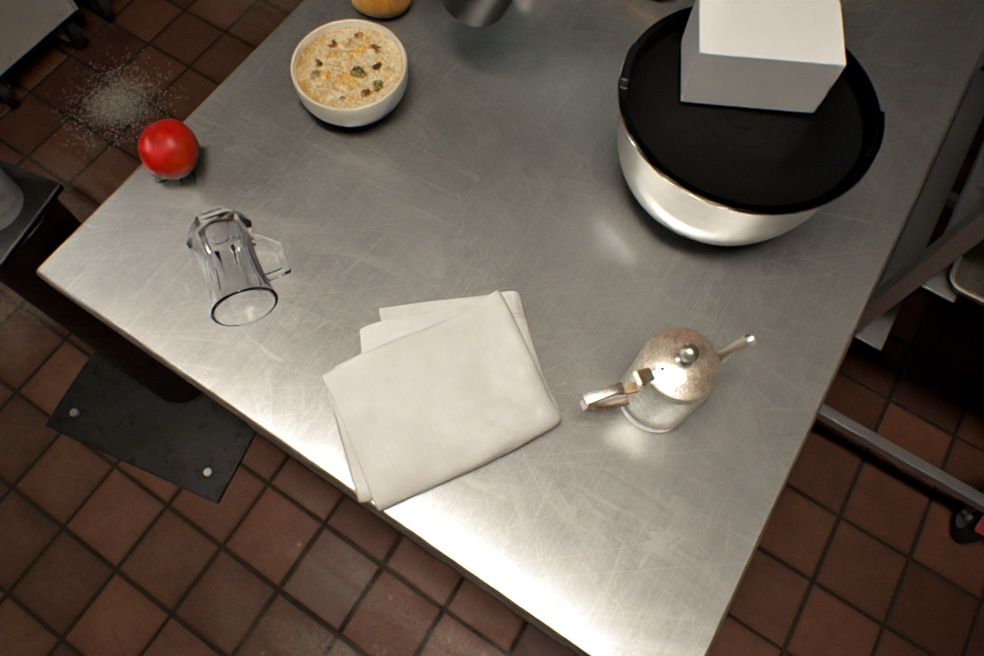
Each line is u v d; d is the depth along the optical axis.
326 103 0.775
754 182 0.654
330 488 1.545
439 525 0.647
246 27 2.063
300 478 1.553
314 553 1.492
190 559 1.485
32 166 1.867
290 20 0.886
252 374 0.703
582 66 0.860
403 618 1.443
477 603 1.456
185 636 1.428
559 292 0.741
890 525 1.523
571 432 0.682
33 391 1.626
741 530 0.648
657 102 0.690
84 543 1.498
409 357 0.691
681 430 0.684
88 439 1.571
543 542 0.642
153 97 1.960
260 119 0.825
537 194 0.788
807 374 0.707
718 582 0.630
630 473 0.667
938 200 1.271
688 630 0.614
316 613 1.446
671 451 0.676
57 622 1.436
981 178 1.064
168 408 1.600
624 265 0.754
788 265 0.755
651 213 0.720
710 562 0.636
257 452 1.575
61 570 1.475
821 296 0.741
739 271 0.752
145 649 1.419
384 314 0.724
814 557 1.497
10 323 1.692
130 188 0.787
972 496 1.368
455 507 0.654
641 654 0.607
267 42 0.871
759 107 0.683
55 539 1.501
